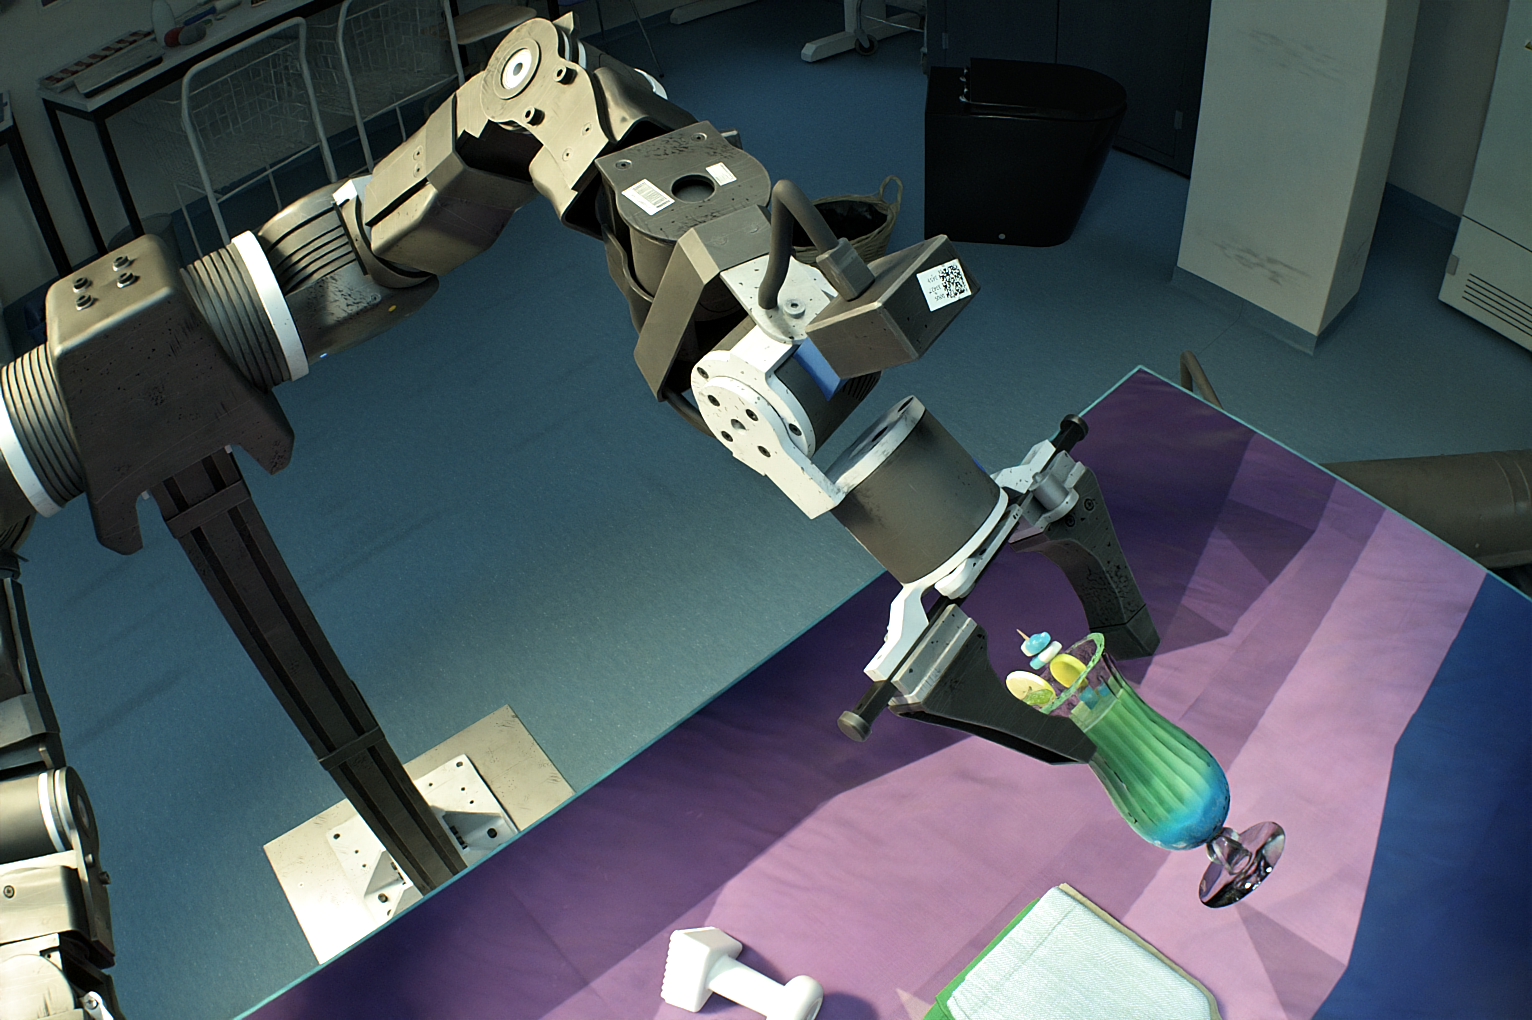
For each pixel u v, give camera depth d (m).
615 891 0.688
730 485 2.170
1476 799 0.647
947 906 0.661
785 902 0.675
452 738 1.180
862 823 0.717
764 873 0.693
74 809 0.477
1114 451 0.989
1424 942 0.570
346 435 2.403
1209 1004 0.563
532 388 2.477
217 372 0.548
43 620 1.990
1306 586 0.837
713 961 0.604
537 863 0.707
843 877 0.686
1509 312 2.284
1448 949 0.560
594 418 2.371
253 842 1.573
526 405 2.428
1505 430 2.106
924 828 0.709
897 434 0.382
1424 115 2.733
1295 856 0.647
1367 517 0.890
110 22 2.902
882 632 0.848
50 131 2.942
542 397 2.447
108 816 1.600
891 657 0.384
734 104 3.725
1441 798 0.655
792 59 4.072
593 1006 0.621
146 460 0.542
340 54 2.892
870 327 0.318
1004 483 0.423
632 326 2.641
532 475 2.240
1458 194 2.769
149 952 1.393
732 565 2.002
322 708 0.763
